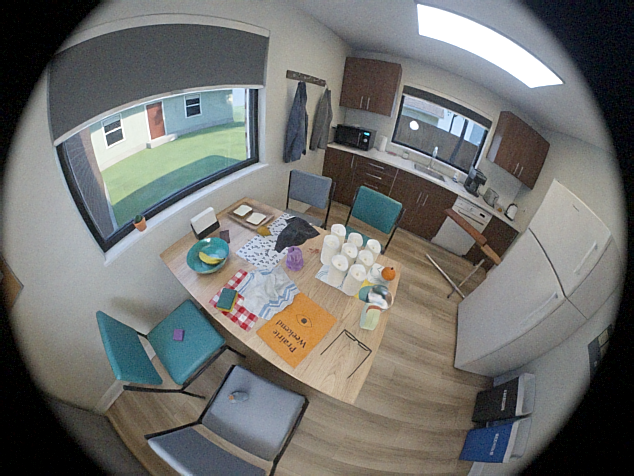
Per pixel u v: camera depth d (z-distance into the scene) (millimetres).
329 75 1584
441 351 1180
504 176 1547
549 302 353
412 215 2249
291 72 1119
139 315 786
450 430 571
